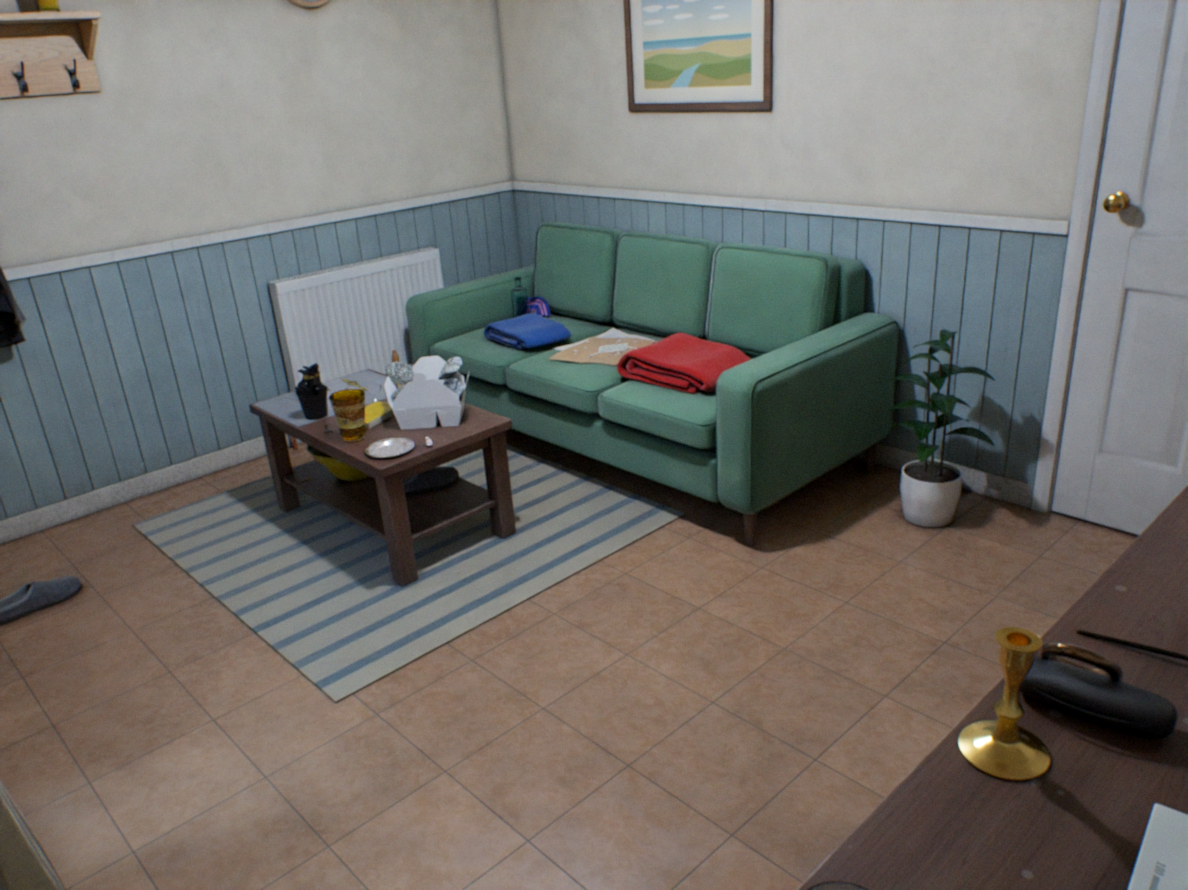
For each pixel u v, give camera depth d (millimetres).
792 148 3352
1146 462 2811
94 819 2064
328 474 3392
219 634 2722
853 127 3153
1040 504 3076
